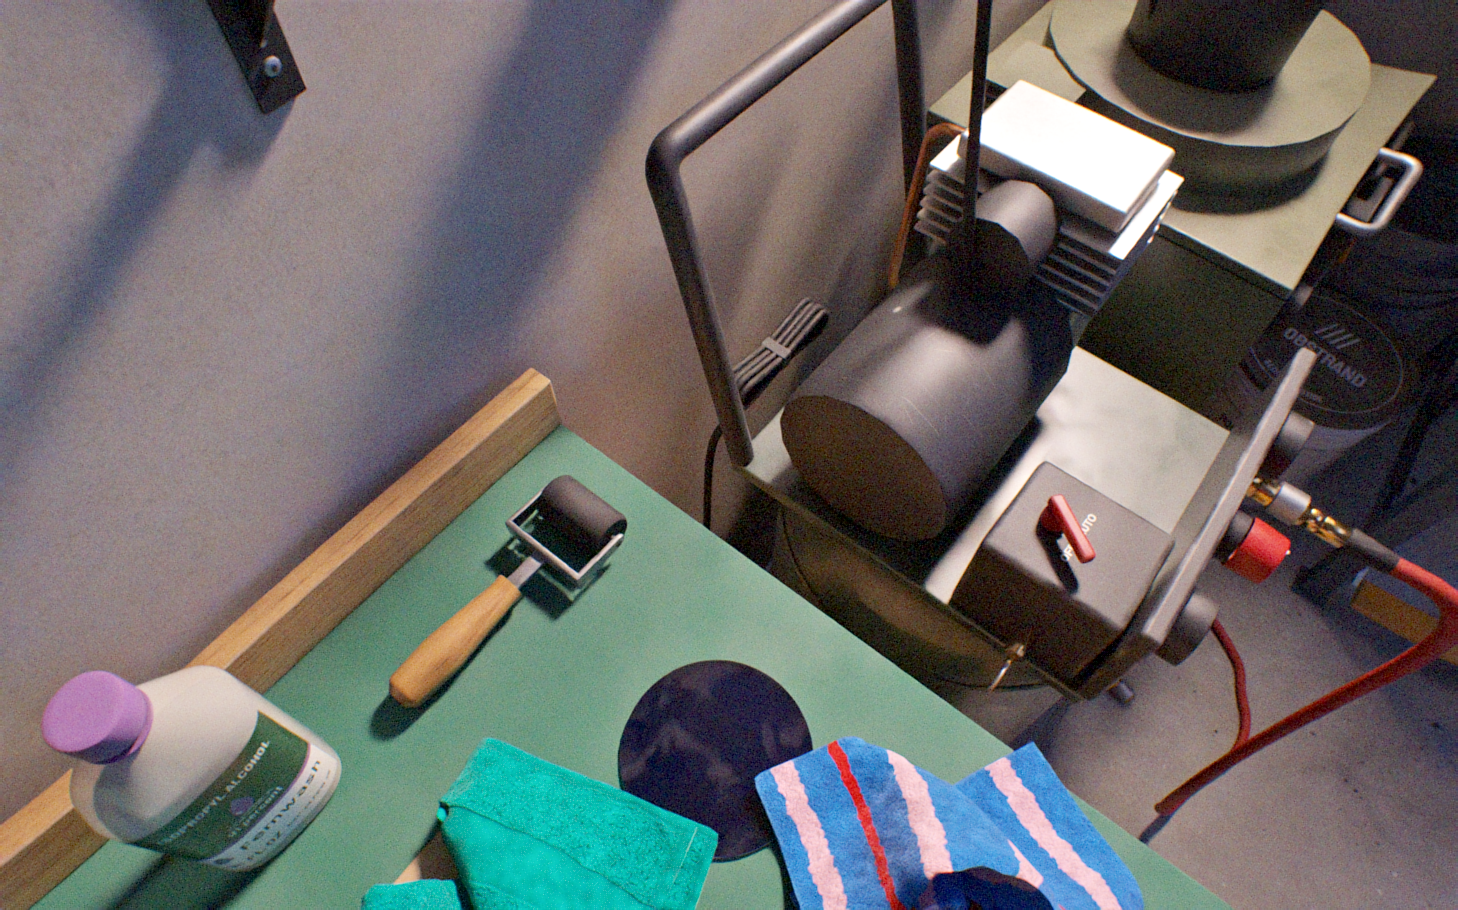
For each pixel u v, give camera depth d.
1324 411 1.310
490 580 0.552
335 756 0.485
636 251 0.631
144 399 0.380
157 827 0.369
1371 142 0.839
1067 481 0.609
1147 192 0.594
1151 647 0.531
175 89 0.316
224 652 0.476
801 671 0.520
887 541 0.698
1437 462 1.597
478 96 0.437
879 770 0.474
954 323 0.615
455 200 0.465
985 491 0.721
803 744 0.497
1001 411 0.613
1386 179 0.906
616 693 0.514
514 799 0.462
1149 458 0.736
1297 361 0.639
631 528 0.571
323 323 0.440
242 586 0.498
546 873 0.432
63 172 0.302
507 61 0.439
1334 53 0.816
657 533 0.569
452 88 0.422
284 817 0.448
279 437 0.459
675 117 0.578
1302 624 1.432
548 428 0.604
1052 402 0.767
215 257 0.370
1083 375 0.783
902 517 0.639
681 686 0.515
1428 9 1.403
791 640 0.530
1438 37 1.416
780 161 0.727
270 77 0.340
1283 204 0.793
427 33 0.392
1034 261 0.589
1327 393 1.327
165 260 0.352
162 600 0.453
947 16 0.827
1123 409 0.763
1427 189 1.492
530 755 0.487
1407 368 1.352
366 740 0.501
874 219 0.976
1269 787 1.296
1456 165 1.469
